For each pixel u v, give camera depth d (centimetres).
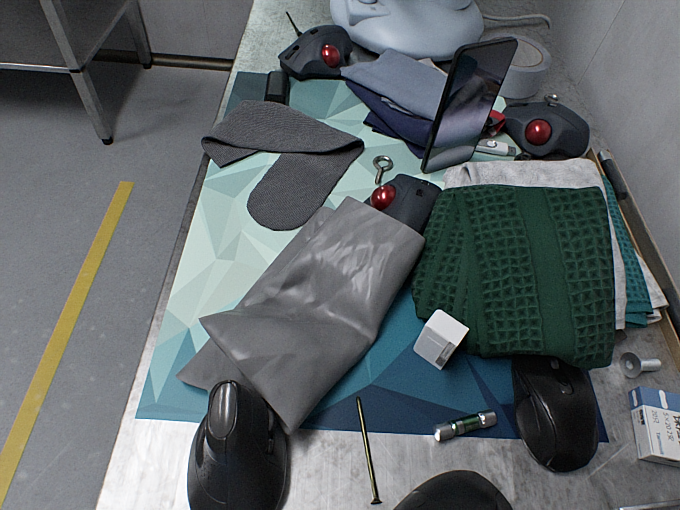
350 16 68.0
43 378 114.2
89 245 139.8
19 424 107.1
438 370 39.7
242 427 28.5
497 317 37.9
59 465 102.8
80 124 172.6
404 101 58.2
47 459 103.3
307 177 51.9
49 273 132.6
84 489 100.4
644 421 36.8
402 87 59.6
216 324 33.4
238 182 51.1
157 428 34.8
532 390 35.9
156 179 158.7
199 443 31.9
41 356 117.6
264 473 30.1
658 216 57.8
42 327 122.5
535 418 35.2
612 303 36.7
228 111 58.5
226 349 33.1
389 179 53.5
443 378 39.3
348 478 33.9
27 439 105.3
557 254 37.4
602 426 37.8
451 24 68.9
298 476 33.7
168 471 33.1
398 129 56.3
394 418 36.8
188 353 38.6
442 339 36.2
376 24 67.7
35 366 115.9
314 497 32.9
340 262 41.4
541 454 34.8
